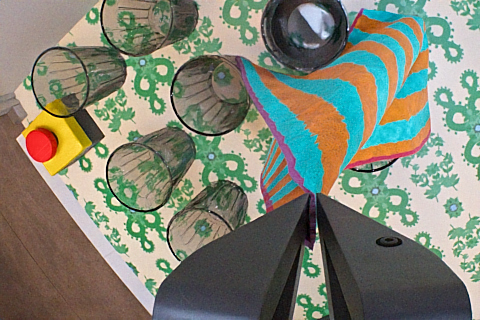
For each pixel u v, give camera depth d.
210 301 0.071
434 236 0.469
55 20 0.441
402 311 0.065
